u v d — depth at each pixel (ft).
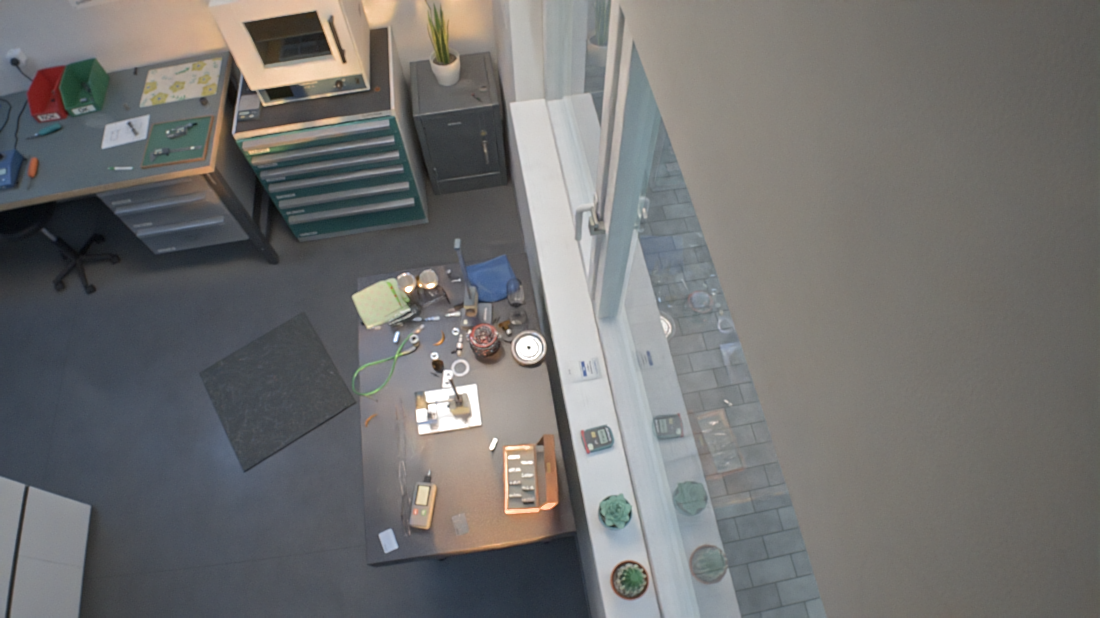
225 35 7.354
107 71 9.207
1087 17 0.409
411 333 6.889
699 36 1.217
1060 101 0.450
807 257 0.928
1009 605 0.575
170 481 8.858
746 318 1.213
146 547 8.391
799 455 1.054
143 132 8.493
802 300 0.966
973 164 0.560
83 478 8.858
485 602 8.091
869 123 0.717
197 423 9.296
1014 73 0.491
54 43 8.559
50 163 8.269
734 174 1.161
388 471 6.186
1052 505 0.511
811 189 0.884
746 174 1.106
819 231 0.880
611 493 5.045
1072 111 0.440
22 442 9.116
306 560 8.344
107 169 8.178
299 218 10.124
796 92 0.878
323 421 9.281
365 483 6.127
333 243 10.873
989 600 0.605
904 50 0.630
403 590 8.164
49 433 9.195
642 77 3.208
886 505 0.796
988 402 0.585
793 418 1.059
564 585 8.188
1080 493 0.478
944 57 0.572
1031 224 0.502
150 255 10.807
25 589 6.973
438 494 6.074
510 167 11.290
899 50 0.638
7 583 6.706
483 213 11.146
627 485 5.075
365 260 10.695
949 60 0.566
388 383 6.640
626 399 5.313
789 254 0.987
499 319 6.998
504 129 11.680
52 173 8.175
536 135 6.920
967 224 0.582
